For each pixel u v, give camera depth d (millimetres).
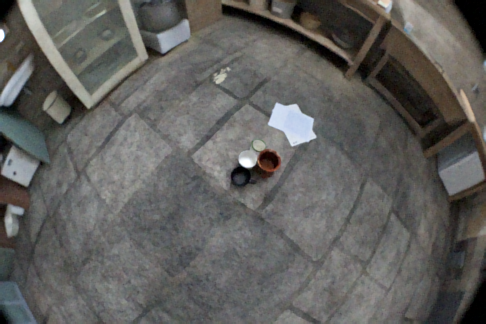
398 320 625
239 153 1106
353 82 1411
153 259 881
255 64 1387
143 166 1060
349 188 1051
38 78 749
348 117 1246
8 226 645
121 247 884
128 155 1080
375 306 739
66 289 695
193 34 1556
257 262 900
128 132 1139
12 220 674
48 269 712
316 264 895
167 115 1188
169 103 1223
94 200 967
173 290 825
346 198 1028
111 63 1101
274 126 1178
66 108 1119
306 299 816
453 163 818
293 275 873
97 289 757
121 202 977
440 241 851
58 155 1062
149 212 969
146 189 1013
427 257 820
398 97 1347
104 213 945
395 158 1147
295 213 995
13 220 693
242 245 931
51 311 538
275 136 1153
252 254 915
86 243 862
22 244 710
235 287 848
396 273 820
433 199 1024
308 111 1238
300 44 1557
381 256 882
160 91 1264
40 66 694
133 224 938
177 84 1287
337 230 960
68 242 841
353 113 1265
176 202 997
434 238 878
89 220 919
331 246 930
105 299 739
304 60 1454
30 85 694
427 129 1045
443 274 677
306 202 1018
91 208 947
